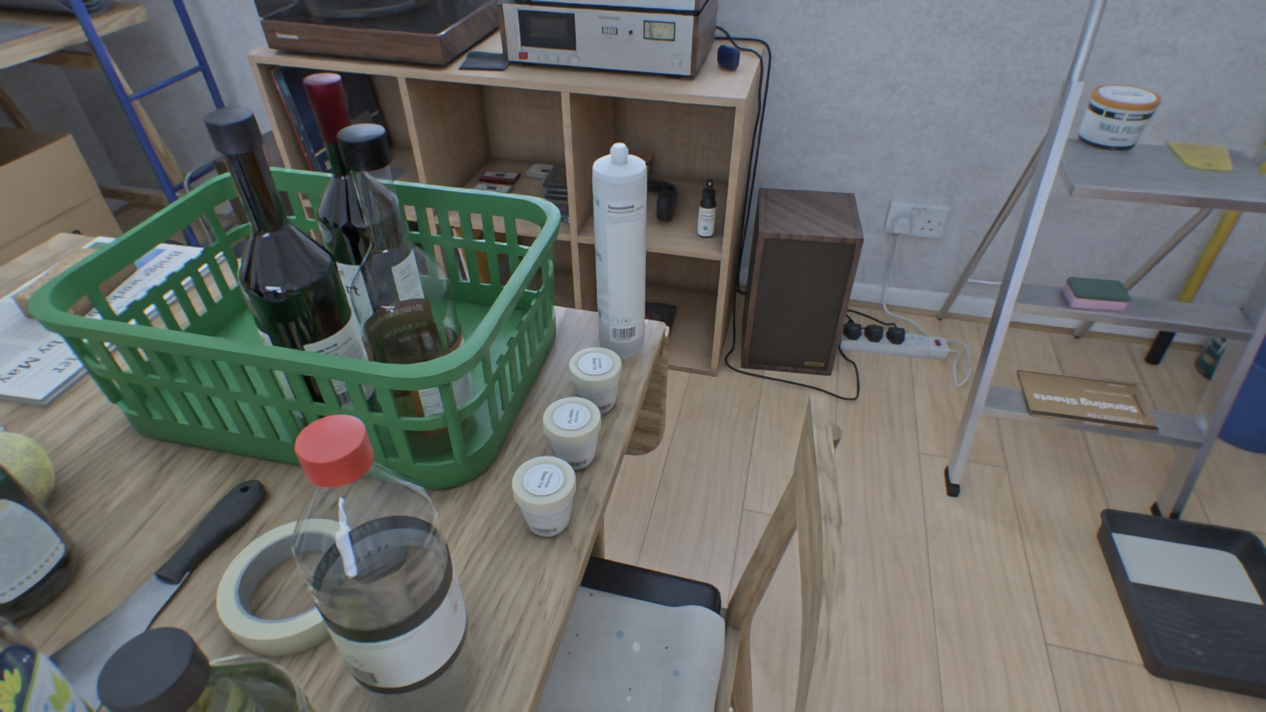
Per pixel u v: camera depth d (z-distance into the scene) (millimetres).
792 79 1789
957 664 1280
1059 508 1547
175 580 553
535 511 556
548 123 1946
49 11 1878
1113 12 1549
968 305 2049
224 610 516
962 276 1859
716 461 1652
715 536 1490
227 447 657
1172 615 1315
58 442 678
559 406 636
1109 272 1904
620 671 794
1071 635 1324
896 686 1249
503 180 1912
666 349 860
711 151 1881
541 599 547
